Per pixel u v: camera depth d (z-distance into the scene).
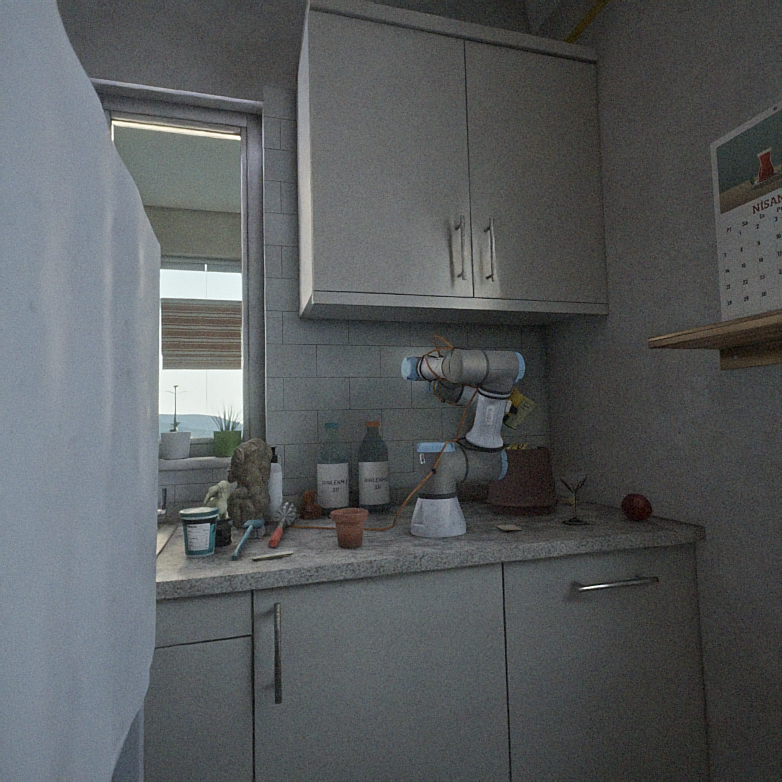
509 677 1.068
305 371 1.575
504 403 1.203
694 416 1.221
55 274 0.348
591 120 1.526
